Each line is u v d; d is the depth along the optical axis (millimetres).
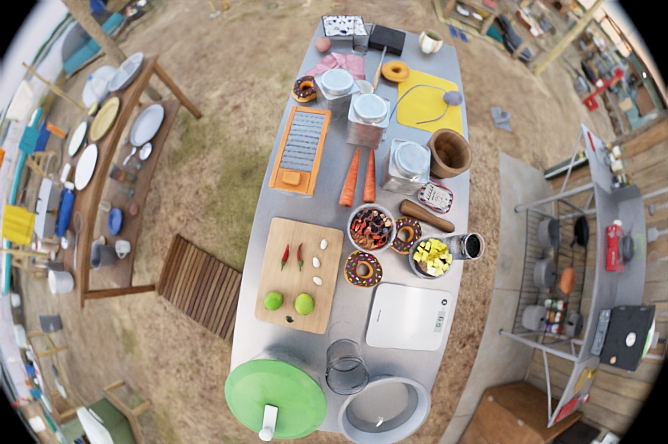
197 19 1875
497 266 1392
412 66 694
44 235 503
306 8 1812
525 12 1294
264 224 614
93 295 778
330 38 691
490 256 1410
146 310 1373
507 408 874
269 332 571
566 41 886
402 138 647
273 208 620
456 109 663
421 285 585
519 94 1642
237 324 574
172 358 1317
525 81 1683
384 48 673
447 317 551
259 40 1728
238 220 1468
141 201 1241
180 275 1400
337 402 536
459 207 615
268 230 611
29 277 1370
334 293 586
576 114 1655
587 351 493
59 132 1502
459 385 1267
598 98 1806
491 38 1784
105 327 1334
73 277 669
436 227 607
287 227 595
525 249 1275
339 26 723
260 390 404
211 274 1397
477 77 1654
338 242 588
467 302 1367
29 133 688
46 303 1325
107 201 1250
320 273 577
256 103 1601
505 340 1301
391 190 615
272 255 585
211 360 1324
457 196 620
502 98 1622
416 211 575
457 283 583
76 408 898
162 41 1840
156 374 1287
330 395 540
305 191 539
